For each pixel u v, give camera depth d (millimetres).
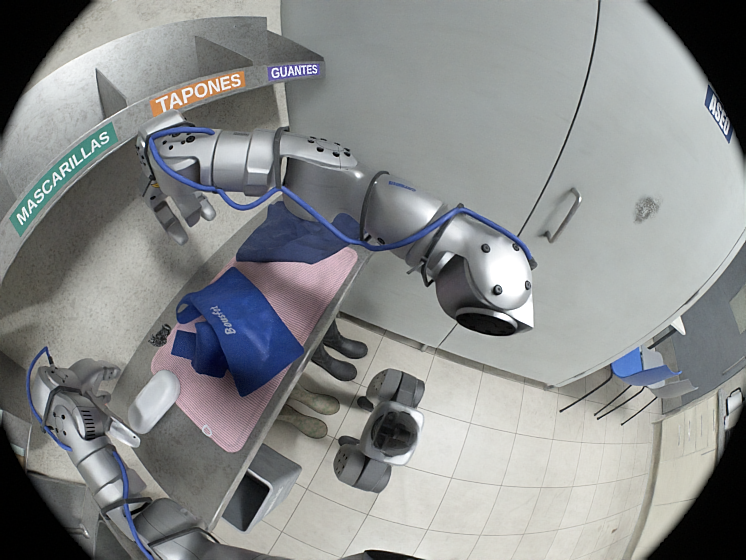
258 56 296
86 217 145
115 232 212
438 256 178
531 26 138
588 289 481
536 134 308
